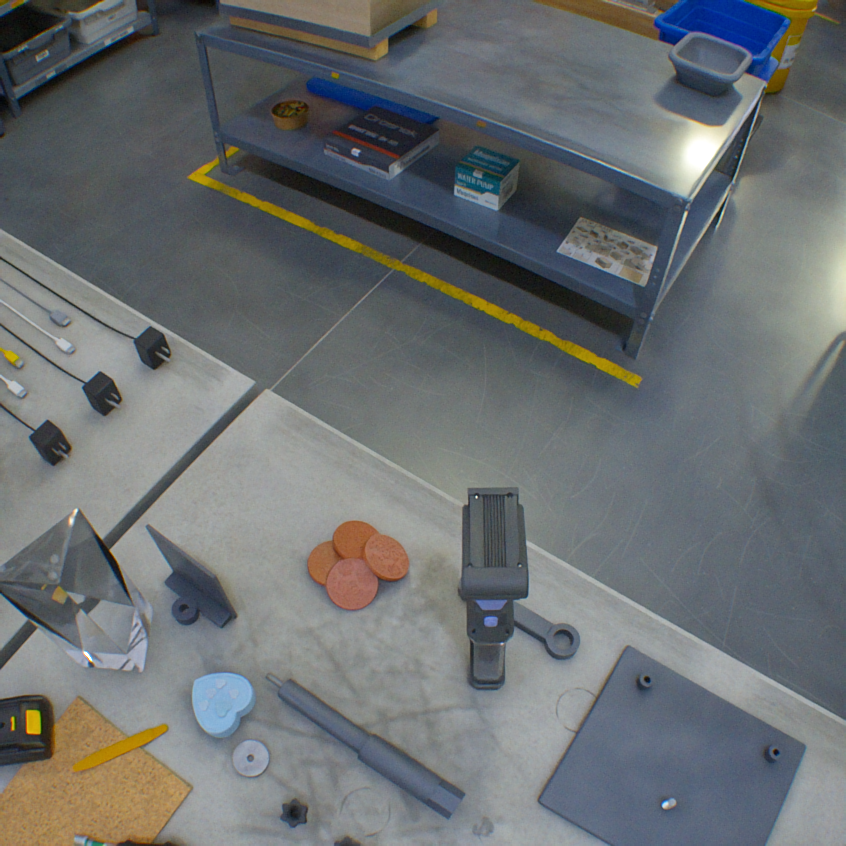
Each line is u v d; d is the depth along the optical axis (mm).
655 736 787
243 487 990
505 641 690
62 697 812
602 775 763
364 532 935
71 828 719
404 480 1000
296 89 2860
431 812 752
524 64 2174
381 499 982
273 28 2279
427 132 2544
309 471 1006
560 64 2184
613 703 811
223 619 869
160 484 1004
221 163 2806
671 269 2234
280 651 858
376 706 822
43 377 1101
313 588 907
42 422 1050
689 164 1869
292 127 2661
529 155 2579
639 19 3161
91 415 1058
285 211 2686
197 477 998
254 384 1097
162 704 814
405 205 2399
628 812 738
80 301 1200
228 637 866
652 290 2174
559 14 2431
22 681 820
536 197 2429
